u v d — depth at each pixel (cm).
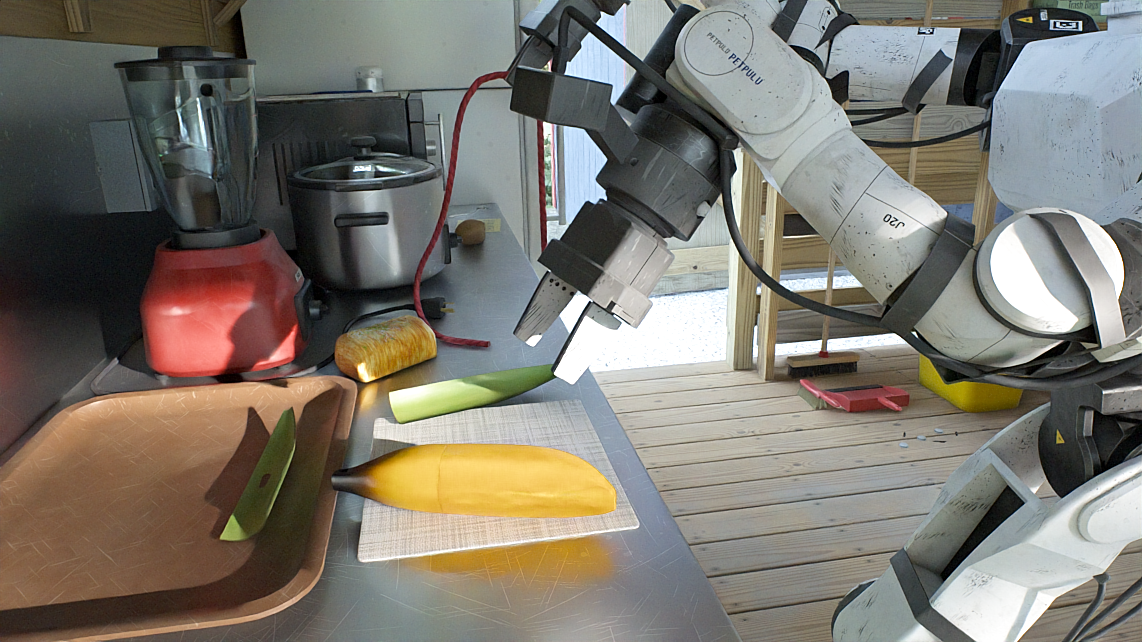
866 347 352.1
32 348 81.6
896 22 289.7
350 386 83.5
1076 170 67.2
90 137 99.9
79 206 95.2
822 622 181.3
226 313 89.3
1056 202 71.0
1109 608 80.3
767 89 52.6
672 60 59.9
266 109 142.0
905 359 337.1
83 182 96.9
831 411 289.5
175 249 89.9
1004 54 85.7
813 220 54.9
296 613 51.7
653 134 56.4
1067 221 45.2
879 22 288.6
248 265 90.8
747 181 304.5
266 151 144.3
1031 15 88.9
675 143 55.7
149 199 103.9
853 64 95.4
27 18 89.7
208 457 72.2
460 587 53.9
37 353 82.5
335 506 64.3
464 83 196.8
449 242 131.9
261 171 145.3
